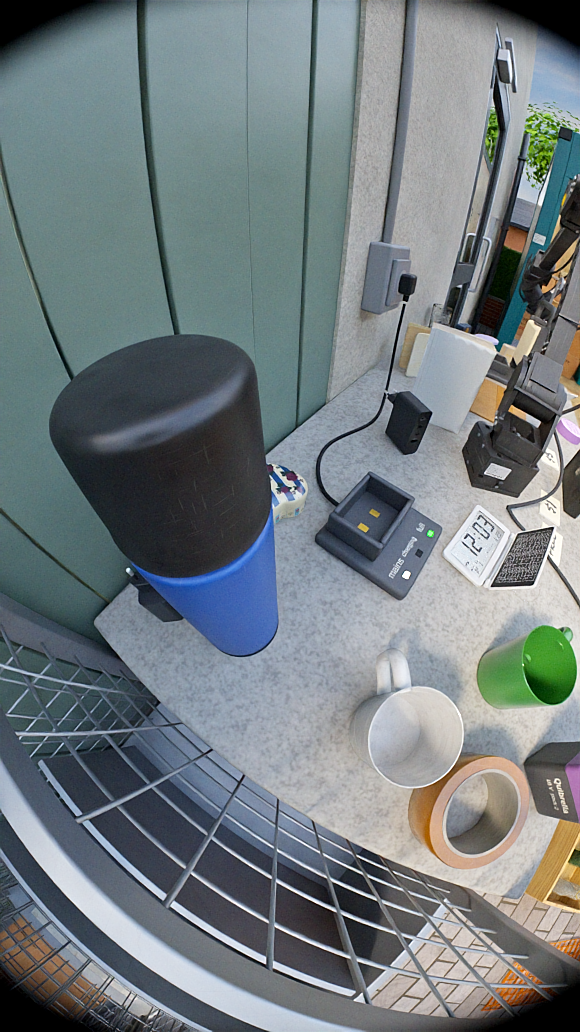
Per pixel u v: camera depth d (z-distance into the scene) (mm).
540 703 166
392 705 236
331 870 330
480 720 223
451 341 375
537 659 229
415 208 376
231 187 154
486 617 290
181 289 191
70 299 131
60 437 61
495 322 3681
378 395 551
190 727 226
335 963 110
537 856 117
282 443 452
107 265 135
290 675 259
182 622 286
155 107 68
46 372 143
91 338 160
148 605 241
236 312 252
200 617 150
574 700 217
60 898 121
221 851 297
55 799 63
